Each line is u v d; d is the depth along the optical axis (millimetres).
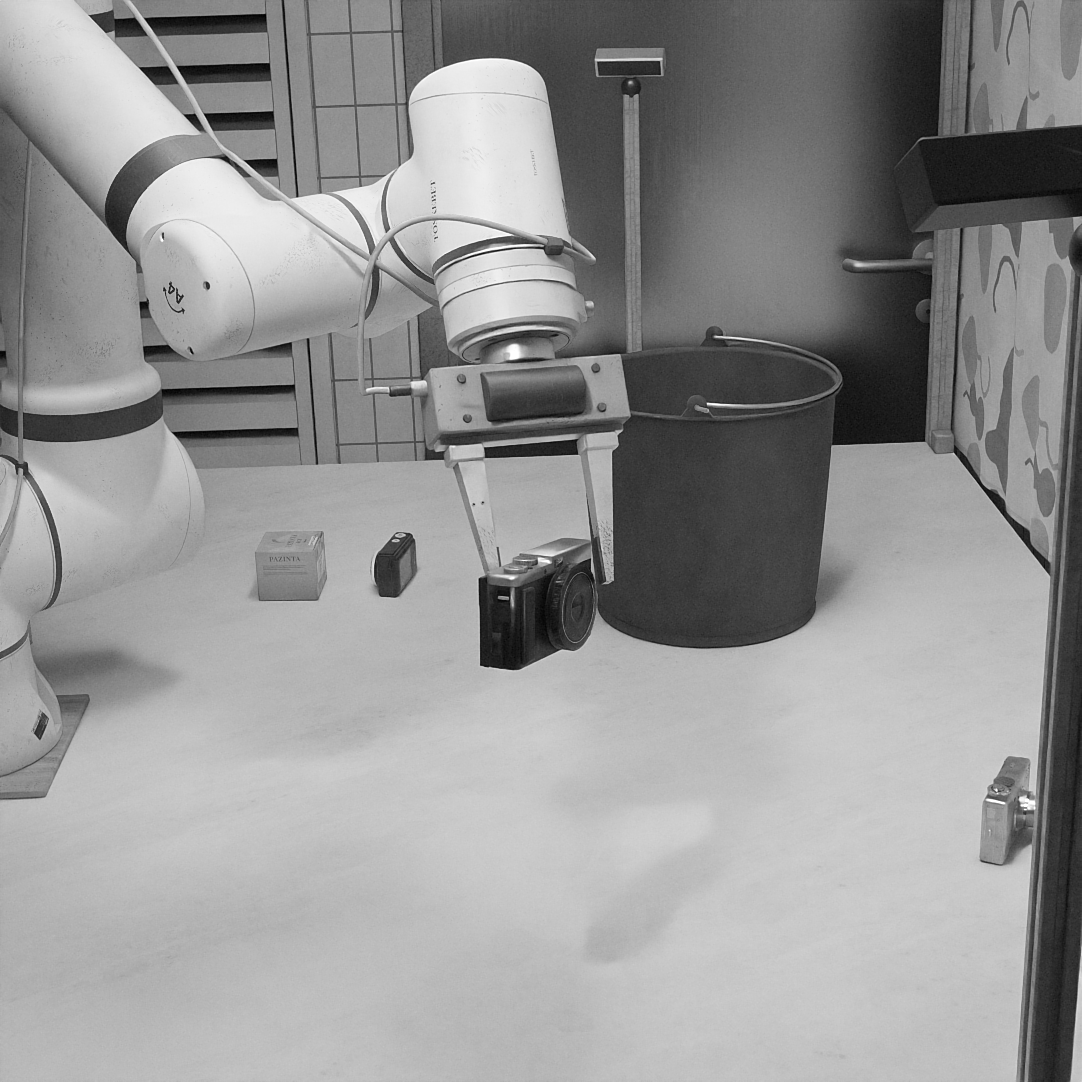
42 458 1816
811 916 1543
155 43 1422
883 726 1867
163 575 2318
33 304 1773
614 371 1322
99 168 1367
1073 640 798
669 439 1968
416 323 2946
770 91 2852
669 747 1838
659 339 2981
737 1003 1432
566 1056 1376
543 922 1547
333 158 2855
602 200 2903
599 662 2033
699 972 1472
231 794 1774
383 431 3005
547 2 2800
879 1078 1340
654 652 2054
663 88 2847
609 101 2852
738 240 2929
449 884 1608
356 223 1362
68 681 2028
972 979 1452
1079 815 827
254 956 1513
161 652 2094
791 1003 1430
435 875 1623
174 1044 1404
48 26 1425
